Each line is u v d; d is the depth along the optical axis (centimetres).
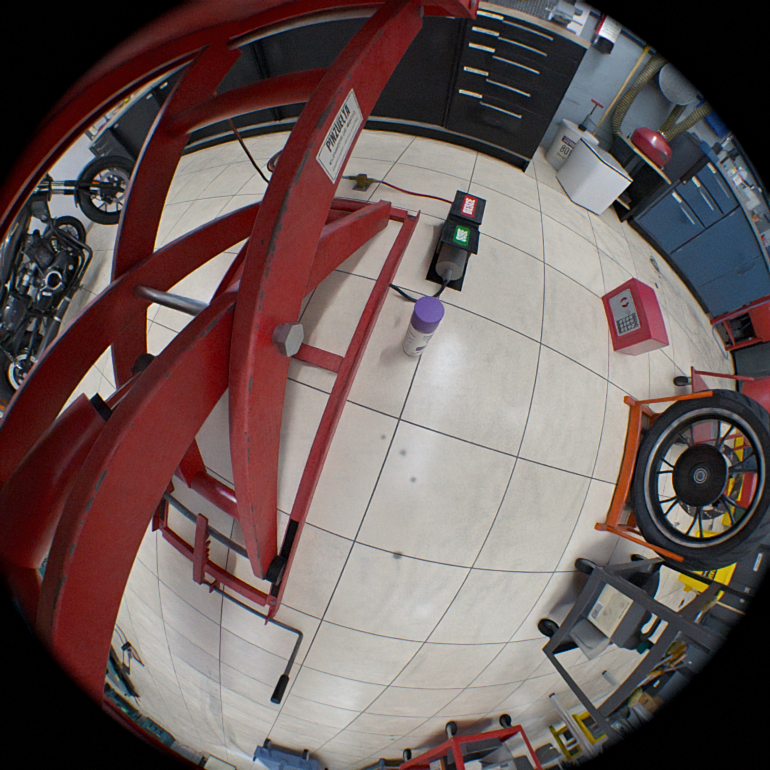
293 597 52.4
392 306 67.7
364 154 83.6
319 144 15.8
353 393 63.5
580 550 53.1
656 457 44.9
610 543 52.3
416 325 44.6
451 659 46.0
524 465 59.7
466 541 56.2
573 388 63.4
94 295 75.3
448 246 60.9
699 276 57.1
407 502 58.6
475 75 38.6
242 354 22.9
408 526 57.4
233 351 23.0
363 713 36.8
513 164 84.4
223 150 94.5
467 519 57.4
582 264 72.6
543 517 56.5
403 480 59.6
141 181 18.5
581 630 34.1
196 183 86.7
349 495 59.0
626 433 60.2
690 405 32.9
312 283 39.4
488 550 55.4
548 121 46.7
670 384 63.3
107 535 8.4
